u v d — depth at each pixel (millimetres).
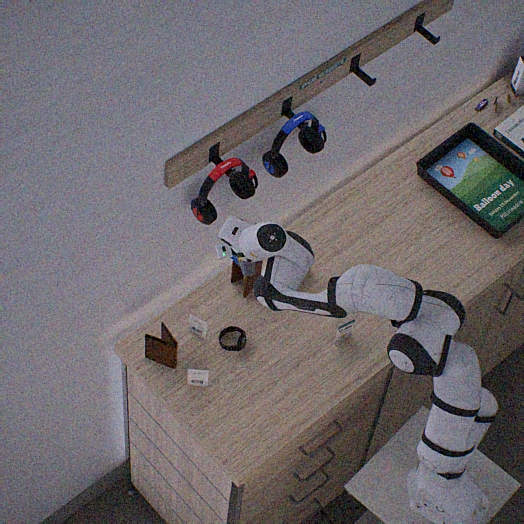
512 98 4011
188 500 3715
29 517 3919
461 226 3717
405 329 2875
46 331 3185
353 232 3679
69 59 2496
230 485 3338
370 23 3266
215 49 2839
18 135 2550
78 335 3320
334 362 3433
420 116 3906
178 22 2668
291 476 3588
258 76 3053
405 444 3450
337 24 3149
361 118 3619
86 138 2725
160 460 3716
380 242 3665
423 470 3264
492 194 3786
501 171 3837
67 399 3536
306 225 3681
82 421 3706
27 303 3026
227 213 3439
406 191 3775
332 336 3479
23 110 2505
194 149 3046
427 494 3294
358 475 3390
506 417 4455
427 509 3339
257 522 3670
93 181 2861
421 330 2862
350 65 3304
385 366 3438
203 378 3329
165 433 3535
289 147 3427
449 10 3492
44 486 3836
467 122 3942
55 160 2700
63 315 3190
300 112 3333
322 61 3226
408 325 2880
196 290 3531
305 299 2991
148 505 4181
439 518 3327
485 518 3346
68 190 2815
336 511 4215
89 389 3591
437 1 3403
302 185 3651
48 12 2356
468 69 3916
